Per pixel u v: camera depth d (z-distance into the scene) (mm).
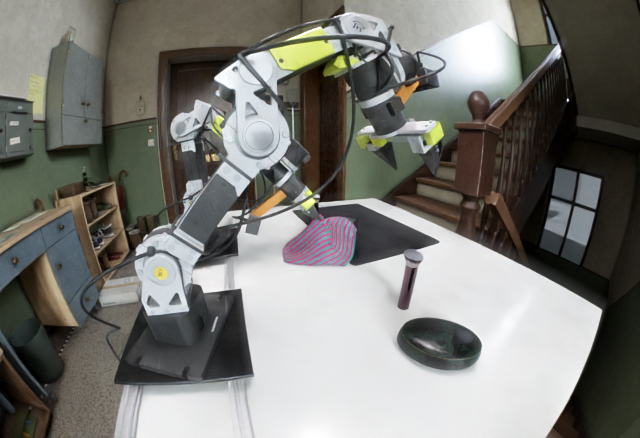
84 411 458
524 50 2435
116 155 2039
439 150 314
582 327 229
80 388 559
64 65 789
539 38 2026
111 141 1964
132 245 2117
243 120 227
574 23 625
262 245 685
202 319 305
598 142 1666
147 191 2316
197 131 521
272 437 184
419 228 813
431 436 168
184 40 1933
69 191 1132
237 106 219
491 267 515
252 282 497
